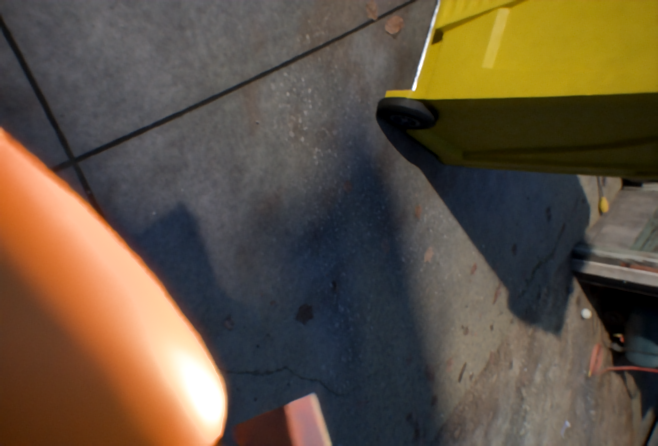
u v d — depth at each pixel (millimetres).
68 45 1203
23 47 1146
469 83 1718
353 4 1810
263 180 1631
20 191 69
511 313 3035
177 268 1459
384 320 2181
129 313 74
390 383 2269
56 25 1183
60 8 1185
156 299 81
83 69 1229
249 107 1559
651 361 4123
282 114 1651
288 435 95
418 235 2277
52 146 1203
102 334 70
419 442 2489
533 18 1673
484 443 2976
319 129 1773
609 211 3851
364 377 2133
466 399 2773
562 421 3796
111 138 1289
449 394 2643
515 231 2937
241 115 1542
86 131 1248
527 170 2110
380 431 2259
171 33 1363
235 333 1633
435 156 2288
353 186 1934
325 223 1854
